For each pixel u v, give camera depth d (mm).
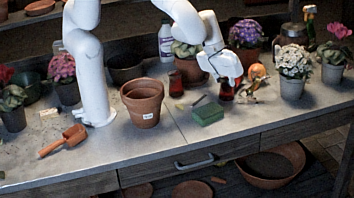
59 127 1273
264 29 1811
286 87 1305
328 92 1370
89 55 1128
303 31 1449
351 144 1538
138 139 1195
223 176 1885
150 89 1269
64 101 1375
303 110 1279
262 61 1612
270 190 1776
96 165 1097
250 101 1347
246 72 1490
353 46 3770
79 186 1158
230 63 1209
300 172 1864
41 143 1199
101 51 1156
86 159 1122
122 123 1275
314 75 1487
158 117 1241
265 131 1294
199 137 1187
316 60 1588
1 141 1212
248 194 1766
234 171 1911
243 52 1454
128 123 1273
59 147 1178
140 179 1218
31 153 1156
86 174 1098
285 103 1323
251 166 1889
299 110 1280
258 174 1835
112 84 1510
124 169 1175
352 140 1526
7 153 1157
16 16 1314
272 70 1538
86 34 1139
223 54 1239
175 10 1097
